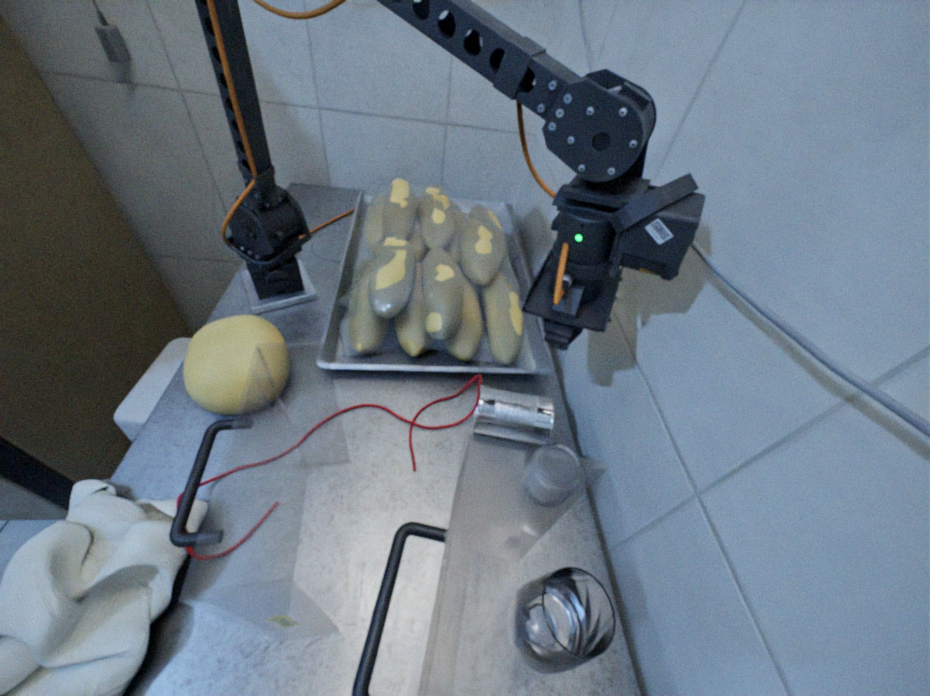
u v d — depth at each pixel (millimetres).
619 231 326
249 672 385
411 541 483
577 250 361
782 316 296
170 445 529
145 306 1202
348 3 821
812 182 280
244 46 463
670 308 426
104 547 415
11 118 798
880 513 229
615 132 286
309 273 813
